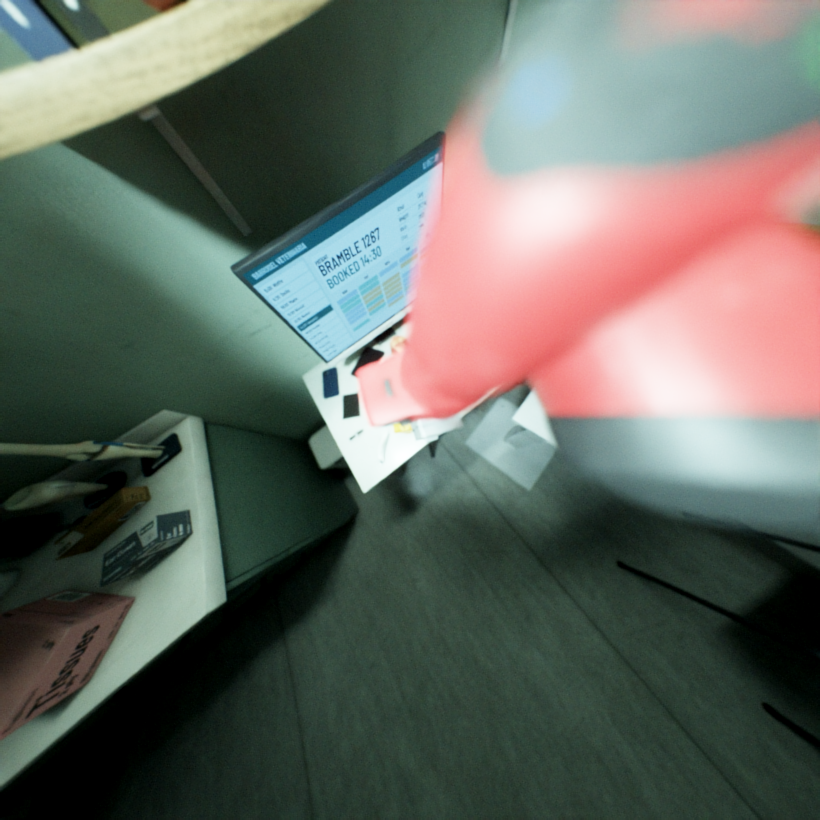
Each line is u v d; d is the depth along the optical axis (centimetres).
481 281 5.0
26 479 53.0
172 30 18.6
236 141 34.2
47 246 32.2
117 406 51.2
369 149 43.9
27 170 28.4
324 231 36.5
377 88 39.2
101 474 59.8
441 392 12.3
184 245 38.5
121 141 29.7
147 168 31.8
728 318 6.7
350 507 114.1
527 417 66.1
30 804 96.1
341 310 50.4
